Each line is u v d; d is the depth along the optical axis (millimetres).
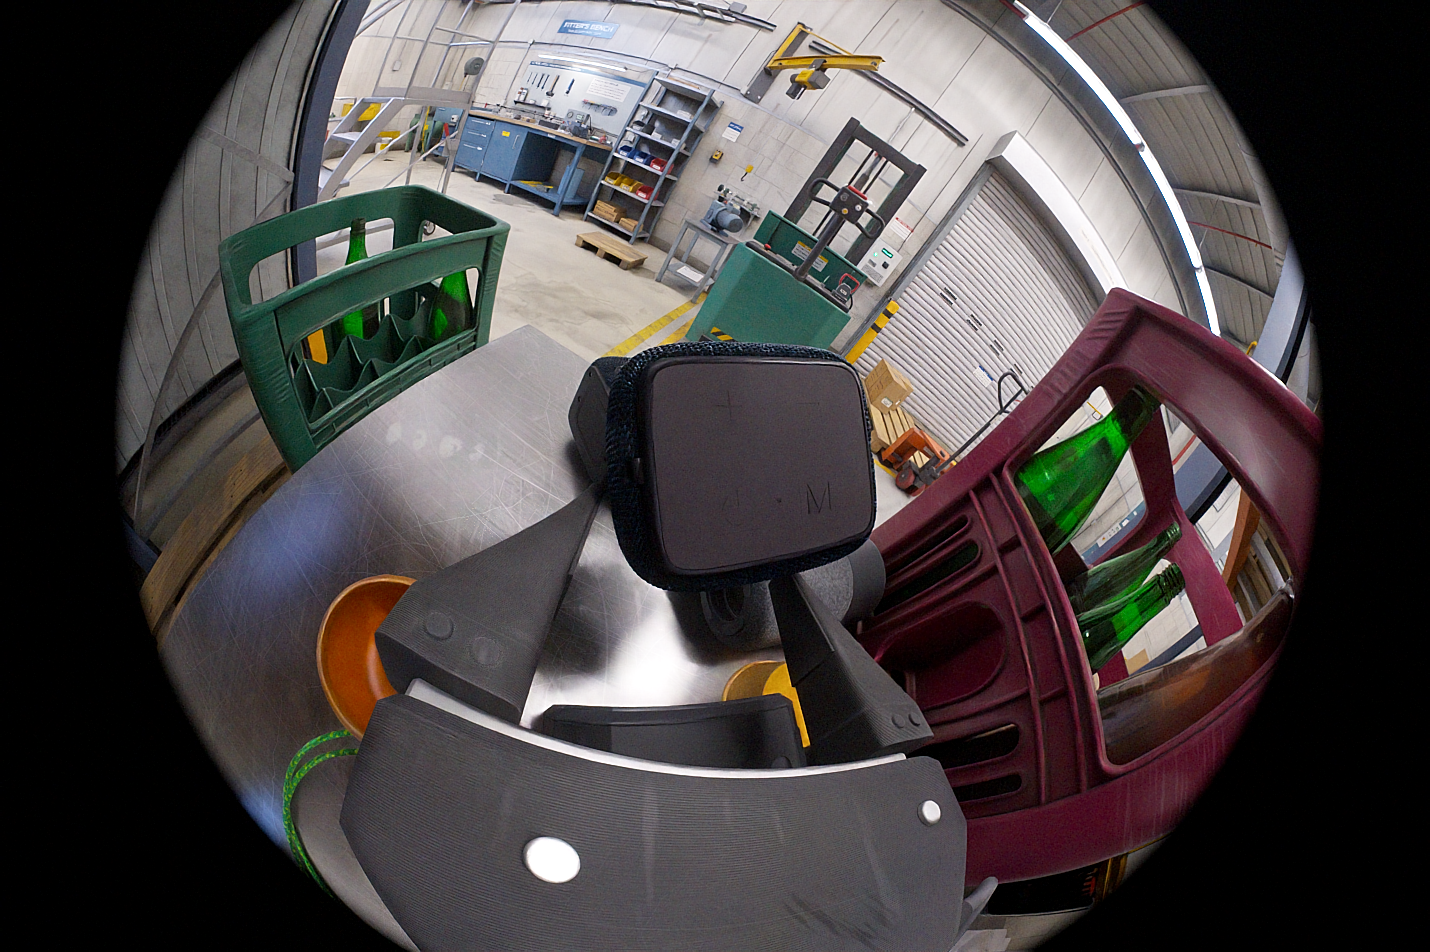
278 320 117
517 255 2016
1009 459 183
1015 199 2186
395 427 180
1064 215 1807
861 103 2228
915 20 1367
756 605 170
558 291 1941
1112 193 1506
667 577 86
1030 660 98
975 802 65
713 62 2267
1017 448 180
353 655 75
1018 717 85
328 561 100
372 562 121
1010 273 2644
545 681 140
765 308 1928
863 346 3385
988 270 2726
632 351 1880
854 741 57
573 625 172
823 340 1971
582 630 172
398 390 342
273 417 139
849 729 60
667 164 2743
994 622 196
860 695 66
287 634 56
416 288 469
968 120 1934
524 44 2136
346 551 112
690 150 2895
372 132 679
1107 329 123
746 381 94
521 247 2128
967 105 1830
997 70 1387
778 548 91
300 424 180
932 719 129
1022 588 133
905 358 3558
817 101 2351
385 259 214
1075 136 1388
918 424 3921
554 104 2724
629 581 211
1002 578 144
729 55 2187
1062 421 155
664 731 80
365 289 213
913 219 2778
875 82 2034
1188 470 174
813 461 97
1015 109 1598
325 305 169
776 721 97
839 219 1501
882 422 2824
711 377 92
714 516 87
